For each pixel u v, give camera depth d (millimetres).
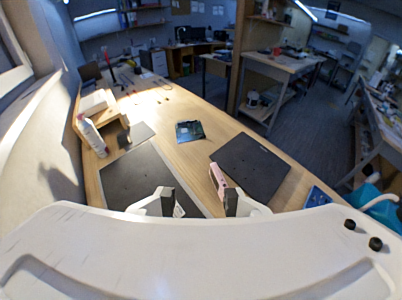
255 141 502
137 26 2172
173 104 718
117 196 347
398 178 689
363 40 2141
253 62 1350
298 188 371
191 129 568
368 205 436
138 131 571
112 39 2184
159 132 562
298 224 51
